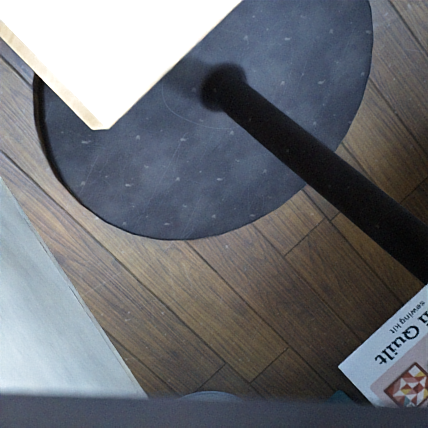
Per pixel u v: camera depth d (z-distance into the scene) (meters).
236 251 1.680
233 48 1.494
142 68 0.487
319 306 1.773
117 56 0.481
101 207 1.556
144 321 1.681
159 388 1.742
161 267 1.650
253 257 1.694
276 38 1.513
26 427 0.101
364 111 1.647
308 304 1.765
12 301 0.844
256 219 1.646
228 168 1.579
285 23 1.511
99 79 0.483
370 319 1.817
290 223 1.689
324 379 1.840
